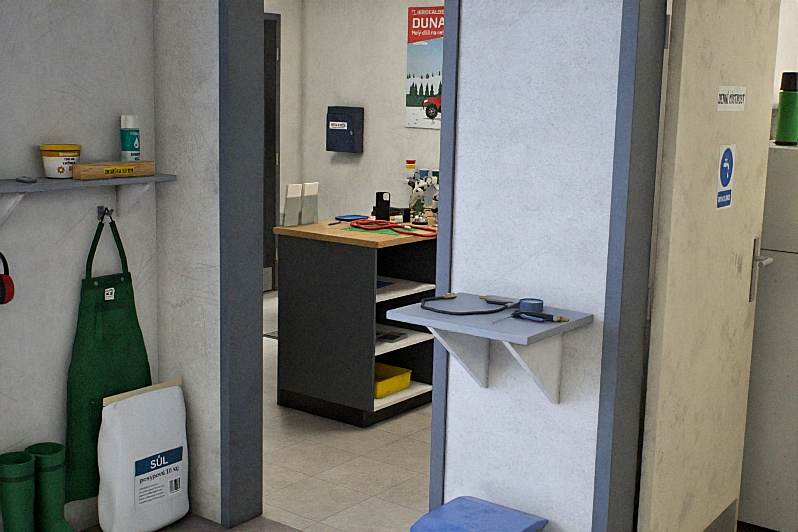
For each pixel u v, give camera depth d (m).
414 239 5.040
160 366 4.004
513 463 3.076
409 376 5.321
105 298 3.730
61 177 3.442
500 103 2.955
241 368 3.804
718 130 3.115
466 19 2.990
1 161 3.379
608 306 2.815
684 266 3.011
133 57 3.745
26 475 3.428
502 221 2.998
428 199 7.640
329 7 7.985
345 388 5.066
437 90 7.461
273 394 5.533
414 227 5.262
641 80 2.723
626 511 2.993
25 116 3.428
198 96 3.697
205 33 3.638
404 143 7.710
